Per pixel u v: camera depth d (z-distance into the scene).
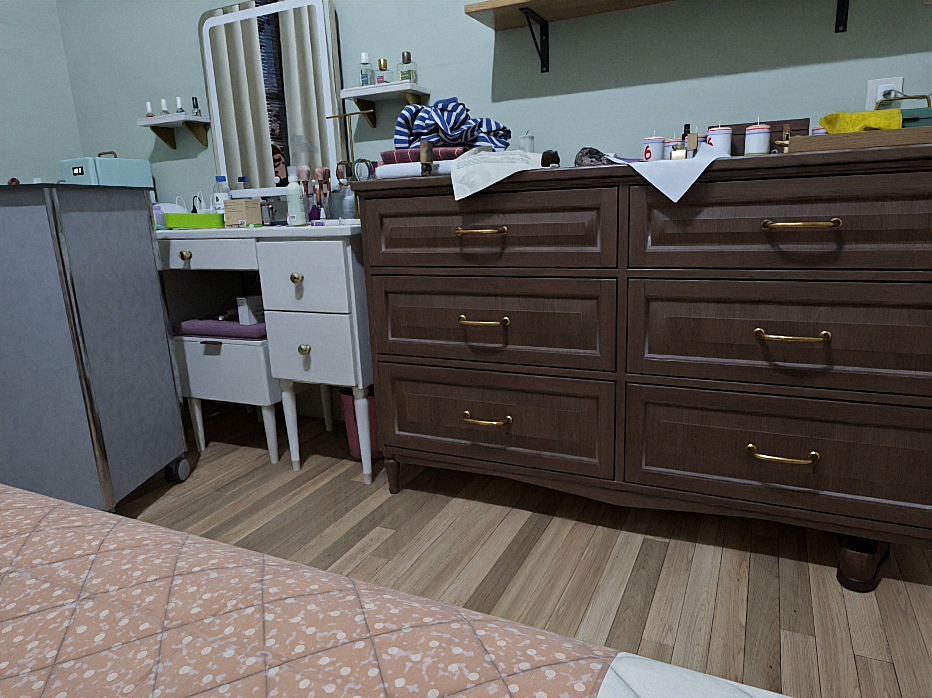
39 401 1.477
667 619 1.184
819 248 1.152
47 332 1.434
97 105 2.575
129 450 1.624
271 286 1.758
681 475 1.363
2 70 2.384
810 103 1.509
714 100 1.597
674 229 1.253
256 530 1.581
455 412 1.581
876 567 1.253
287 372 1.806
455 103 1.566
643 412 1.369
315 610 0.312
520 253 1.406
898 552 1.369
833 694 0.992
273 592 0.329
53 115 2.563
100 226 1.531
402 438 1.672
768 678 1.031
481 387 1.539
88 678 0.281
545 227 1.368
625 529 1.512
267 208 1.954
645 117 1.677
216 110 2.226
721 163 1.174
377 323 1.621
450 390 1.577
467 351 1.524
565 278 1.375
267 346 1.904
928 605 1.193
